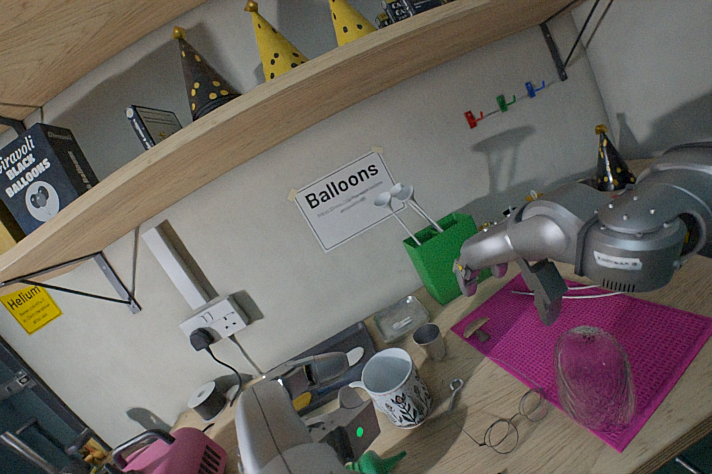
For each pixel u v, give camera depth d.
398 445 0.312
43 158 0.317
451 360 0.402
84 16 0.355
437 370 0.398
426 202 0.628
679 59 0.456
